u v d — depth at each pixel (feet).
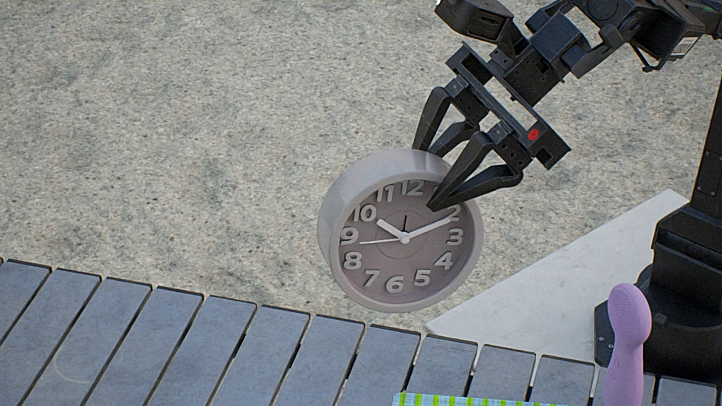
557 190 9.396
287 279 8.712
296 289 8.634
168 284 8.696
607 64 10.665
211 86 10.522
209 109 10.270
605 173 9.540
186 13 11.419
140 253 8.945
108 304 4.923
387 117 10.140
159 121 10.156
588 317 5.375
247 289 8.643
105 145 9.925
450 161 9.688
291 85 10.511
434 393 4.541
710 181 4.814
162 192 9.464
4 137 10.030
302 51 10.903
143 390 4.577
